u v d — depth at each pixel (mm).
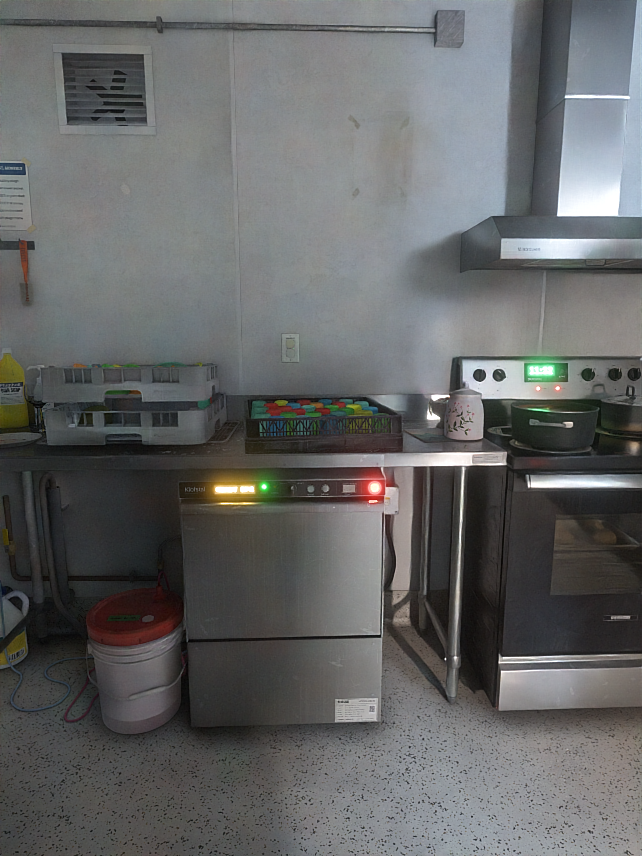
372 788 1535
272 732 1750
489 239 1807
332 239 2108
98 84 1982
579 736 1729
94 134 2006
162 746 1692
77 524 2264
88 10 1939
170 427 1681
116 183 2042
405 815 1450
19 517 2249
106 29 1951
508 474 1668
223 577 1635
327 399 2105
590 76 1825
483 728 1765
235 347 2165
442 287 2157
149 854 1343
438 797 1505
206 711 1715
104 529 2273
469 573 2056
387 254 2126
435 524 2328
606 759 1637
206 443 1773
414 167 2074
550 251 1714
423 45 2002
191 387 1679
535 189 2070
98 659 1699
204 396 1705
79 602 2320
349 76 2010
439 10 1944
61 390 1645
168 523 2279
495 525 1777
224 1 1951
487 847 1360
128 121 2023
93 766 1615
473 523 2003
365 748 1682
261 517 1607
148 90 1984
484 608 1891
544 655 1741
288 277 2126
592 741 1708
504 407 2154
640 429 1923
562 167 1872
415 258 2133
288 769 1602
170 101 2001
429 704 1878
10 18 1933
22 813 1458
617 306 2197
